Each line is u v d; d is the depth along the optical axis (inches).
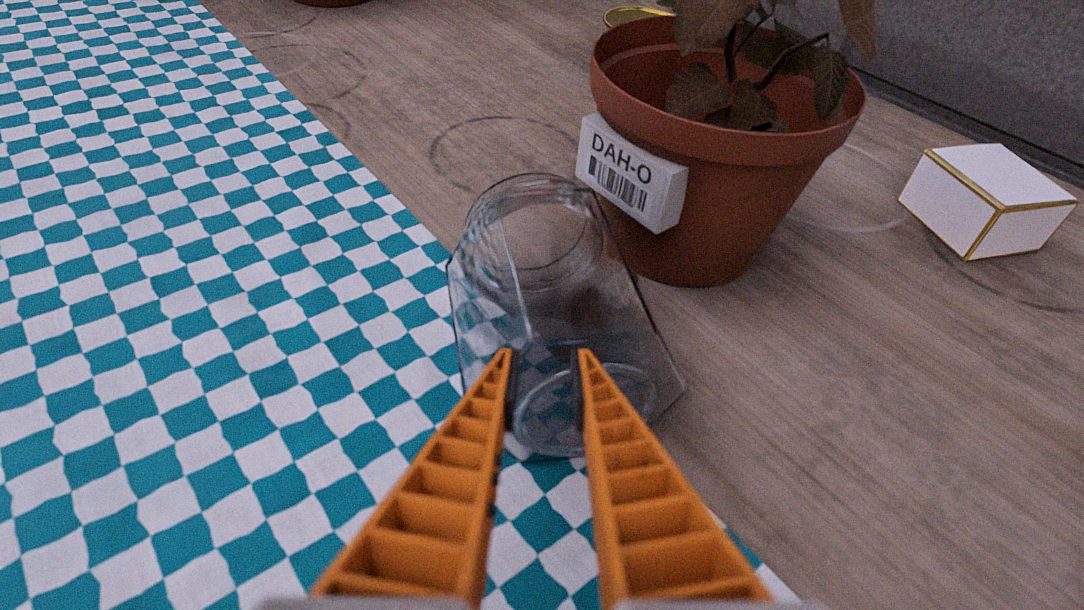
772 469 9.30
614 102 9.78
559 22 21.54
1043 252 13.92
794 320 11.67
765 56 11.49
